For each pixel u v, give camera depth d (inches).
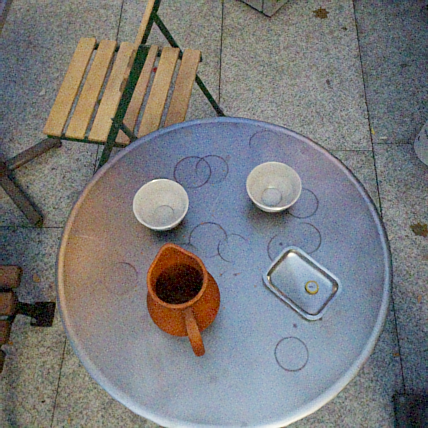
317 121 73.15
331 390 29.22
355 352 30.18
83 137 51.62
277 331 30.88
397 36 80.48
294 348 30.38
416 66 77.49
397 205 66.53
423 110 73.59
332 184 35.55
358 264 32.75
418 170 68.92
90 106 53.18
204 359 30.22
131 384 29.67
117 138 51.19
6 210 67.73
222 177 36.05
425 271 62.22
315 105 74.50
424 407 49.71
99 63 55.95
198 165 36.57
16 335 59.88
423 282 61.58
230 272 32.72
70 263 33.30
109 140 49.41
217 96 75.81
